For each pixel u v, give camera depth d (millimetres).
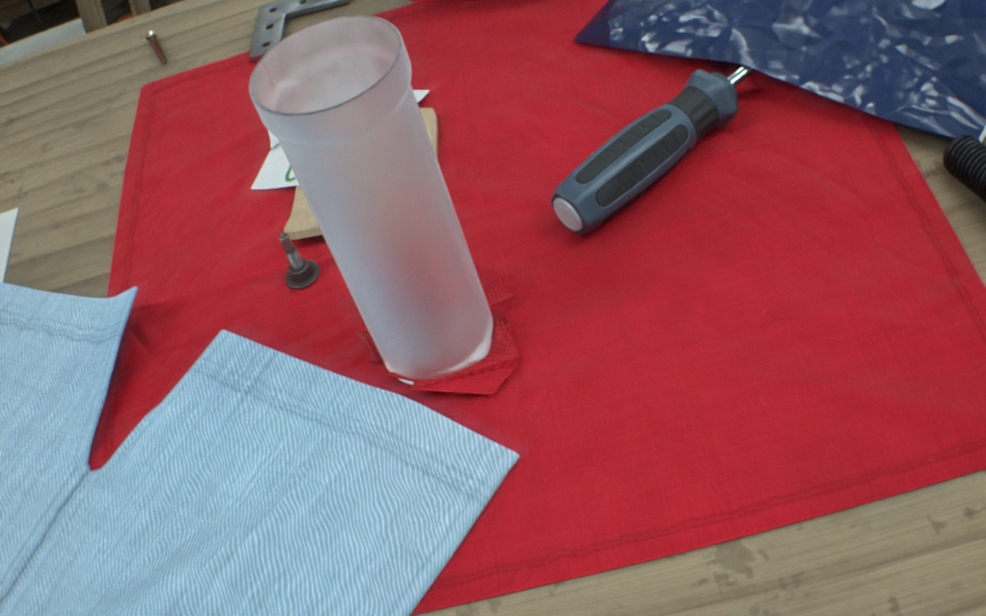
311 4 681
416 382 464
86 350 526
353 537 424
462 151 563
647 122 504
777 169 508
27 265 587
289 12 681
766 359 442
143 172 613
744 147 522
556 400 452
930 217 470
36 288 572
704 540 397
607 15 594
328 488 436
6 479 481
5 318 557
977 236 459
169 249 565
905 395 417
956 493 386
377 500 434
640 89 565
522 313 485
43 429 499
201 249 559
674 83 563
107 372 500
